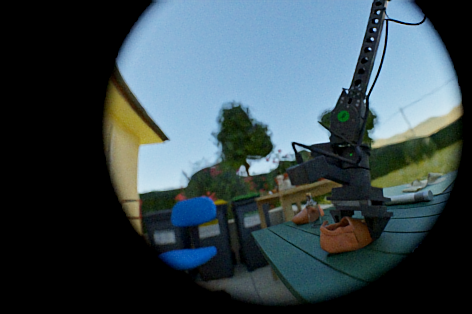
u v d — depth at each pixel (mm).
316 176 243
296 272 215
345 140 307
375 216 219
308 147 264
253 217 1934
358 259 201
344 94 361
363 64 339
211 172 4512
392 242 212
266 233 527
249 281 1427
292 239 391
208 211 1366
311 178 238
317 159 256
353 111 311
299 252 293
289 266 241
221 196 3819
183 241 1617
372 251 210
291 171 278
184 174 4221
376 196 248
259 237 491
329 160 336
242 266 1878
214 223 1762
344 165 317
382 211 223
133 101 2387
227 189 3906
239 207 1928
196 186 4068
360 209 246
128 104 2315
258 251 1787
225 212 1873
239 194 3796
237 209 1911
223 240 1716
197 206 1382
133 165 2970
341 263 206
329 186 954
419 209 299
